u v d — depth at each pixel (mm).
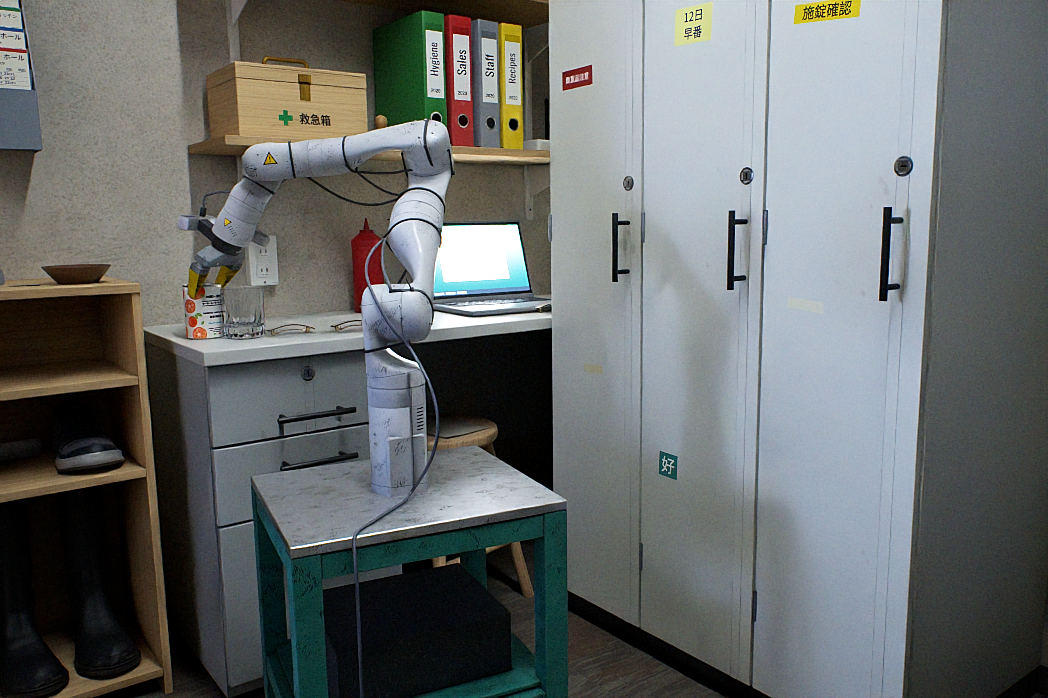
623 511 1851
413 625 1332
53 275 1585
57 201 1806
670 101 1623
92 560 1791
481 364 2471
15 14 1678
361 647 1160
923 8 1221
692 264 1620
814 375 1429
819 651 1478
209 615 1721
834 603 1444
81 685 1665
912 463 1305
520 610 2082
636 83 1689
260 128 1809
